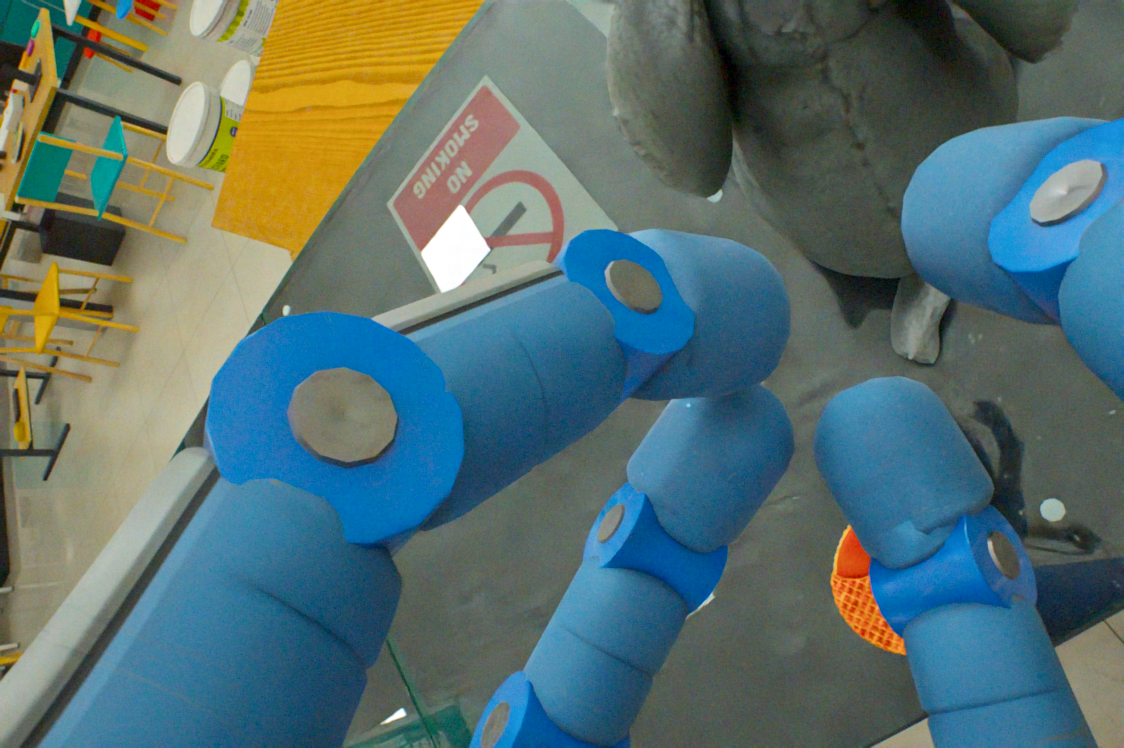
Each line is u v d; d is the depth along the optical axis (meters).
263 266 2.663
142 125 3.029
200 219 3.119
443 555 0.496
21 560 4.605
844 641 0.327
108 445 3.607
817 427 0.092
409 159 0.570
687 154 0.211
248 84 1.820
